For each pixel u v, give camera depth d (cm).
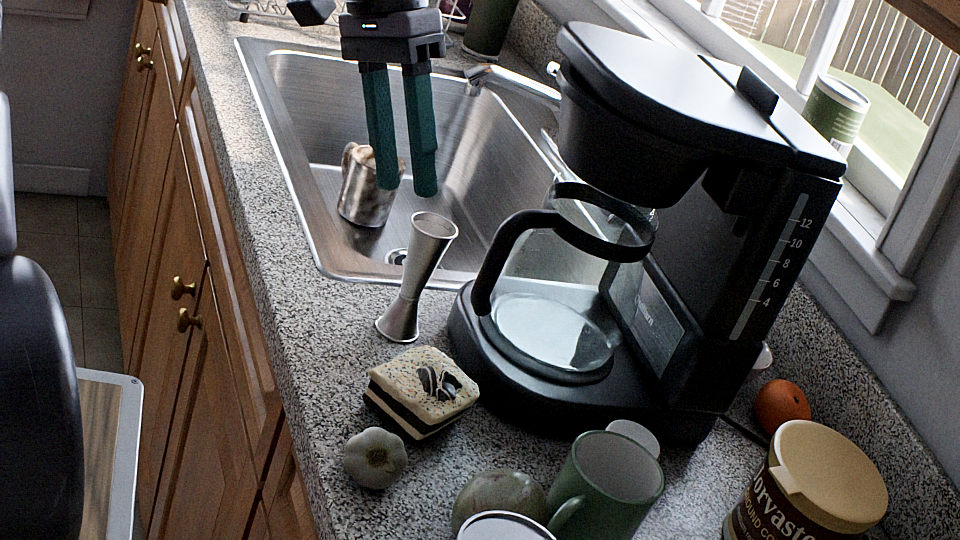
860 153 111.5
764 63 130.3
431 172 81.5
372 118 83.4
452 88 162.7
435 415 86.0
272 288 102.7
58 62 258.0
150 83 207.0
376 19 77.5
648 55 85.5
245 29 158.2
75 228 269.8
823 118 106.9
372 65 81.9
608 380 95.5
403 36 75.9
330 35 164.6
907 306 95.4
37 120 267.1
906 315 95.5
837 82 109.9
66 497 35.2
